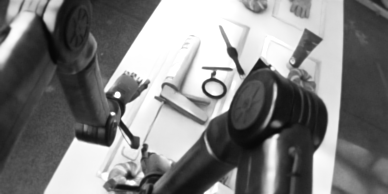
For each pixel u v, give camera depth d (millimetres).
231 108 454
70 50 446
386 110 2547
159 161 767
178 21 1352
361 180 2110
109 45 2194
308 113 403
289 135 382
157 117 1095
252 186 373
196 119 1109
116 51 2182
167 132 1075
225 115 487
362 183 2099
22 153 1661
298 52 1293
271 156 373
